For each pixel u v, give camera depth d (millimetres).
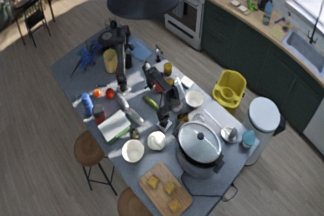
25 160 2481
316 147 2472
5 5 3984
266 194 2236
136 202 1635
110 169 2469
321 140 2258
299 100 2376
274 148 2551
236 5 2558
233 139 1604
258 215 2110
